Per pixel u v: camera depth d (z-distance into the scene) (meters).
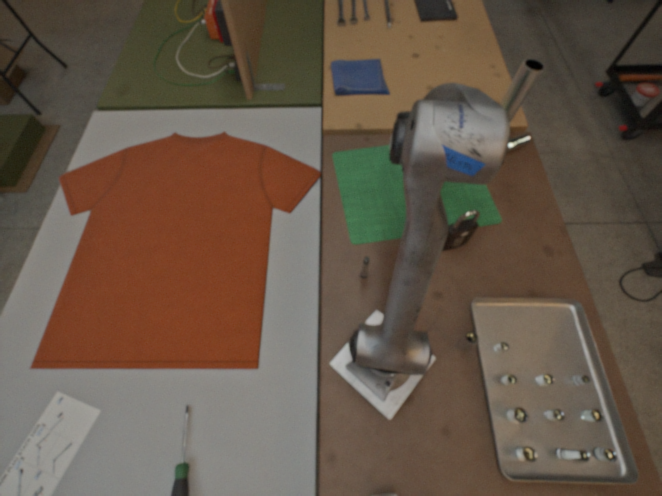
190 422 0.702
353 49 1.098
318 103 1.136
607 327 1.563
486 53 1.072
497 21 2.678
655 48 2.477
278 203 0.944
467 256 0.749
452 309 0.695
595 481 0.543
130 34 1.339
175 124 1.103
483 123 0.268
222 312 0.804
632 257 1.721
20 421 0.711
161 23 1.369
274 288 0.833
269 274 0.851
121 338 0.781
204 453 0.676
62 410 0.718
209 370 0.748
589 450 0.574
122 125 1.107
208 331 0.784
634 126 1.994
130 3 2.931
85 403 0.724
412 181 0.303
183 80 1.203
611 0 2.748
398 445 0.587
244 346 0.766
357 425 0.603
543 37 2.570
